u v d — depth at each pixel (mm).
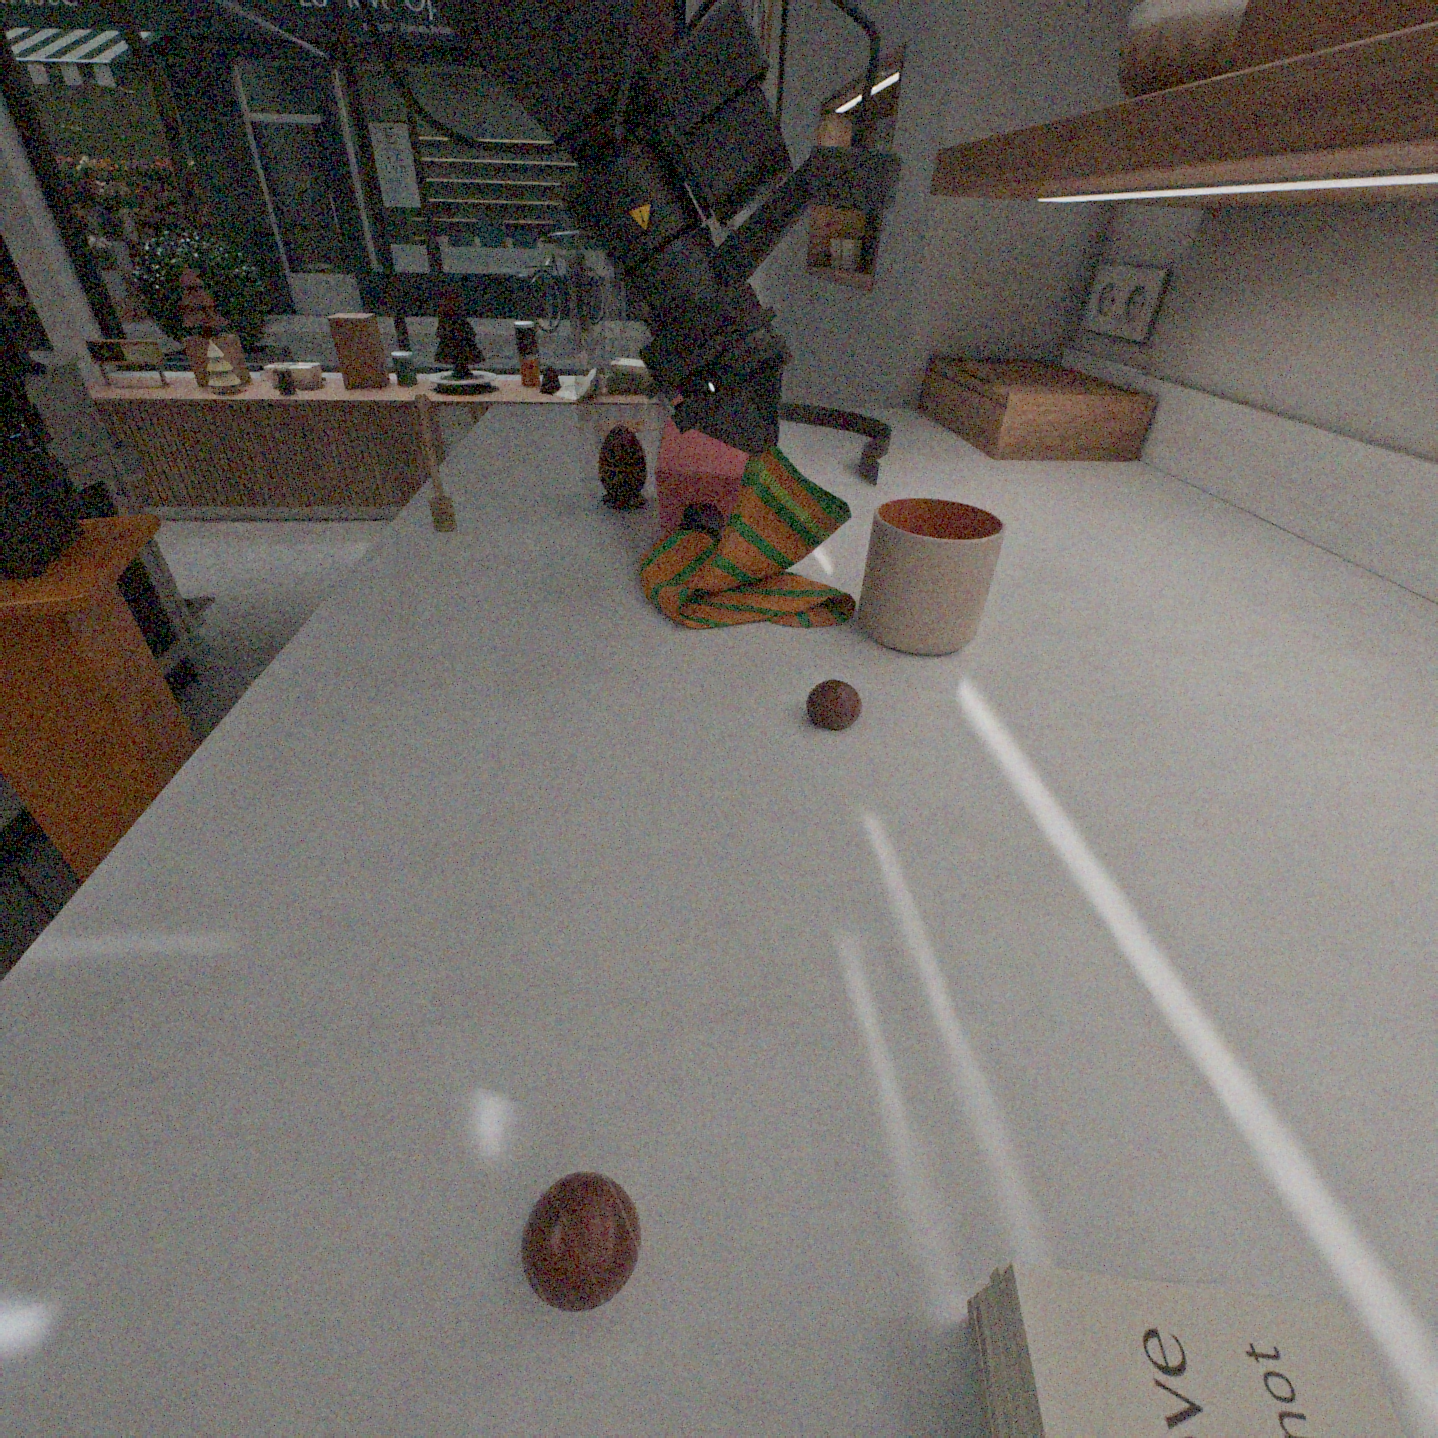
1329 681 435
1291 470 657
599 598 502
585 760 350
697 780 340
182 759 662
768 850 303
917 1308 174
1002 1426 144
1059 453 846
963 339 1030
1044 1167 202
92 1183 191
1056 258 977
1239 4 504
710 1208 191
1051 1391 131
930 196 932
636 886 285
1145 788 344
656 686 408
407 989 244
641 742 364
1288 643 475
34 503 514
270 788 327
